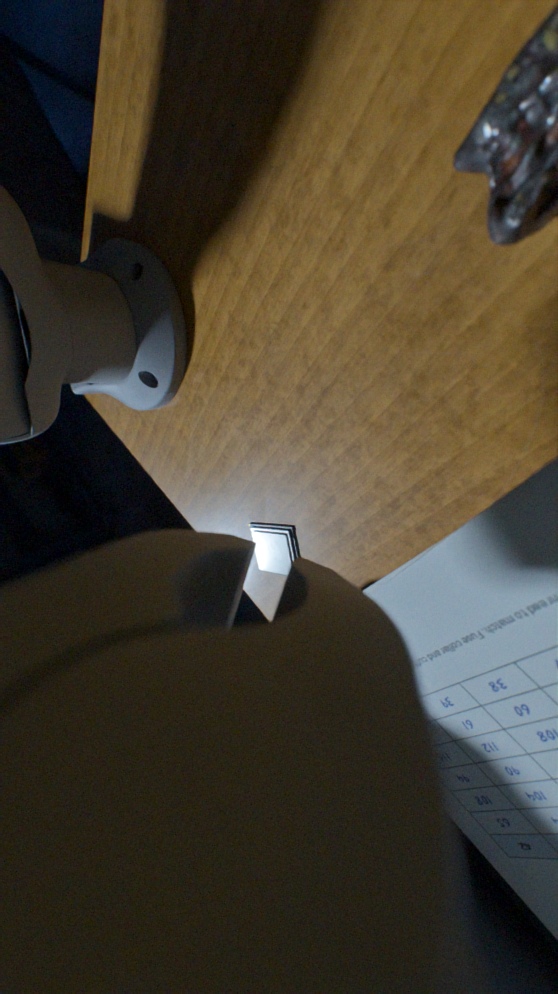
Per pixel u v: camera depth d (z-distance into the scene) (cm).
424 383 13.4
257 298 16.5
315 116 12.6
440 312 12.3
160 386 21.2
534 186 8.7
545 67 8.0
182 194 17.1
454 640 13.8
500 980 14.7
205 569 8.4
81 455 200.9
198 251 17.6
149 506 173.4
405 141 11.3
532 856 15.0
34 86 123.6
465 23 9.7
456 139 10.6
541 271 10.4
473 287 11.5
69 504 237.9
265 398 18.2
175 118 16.0
